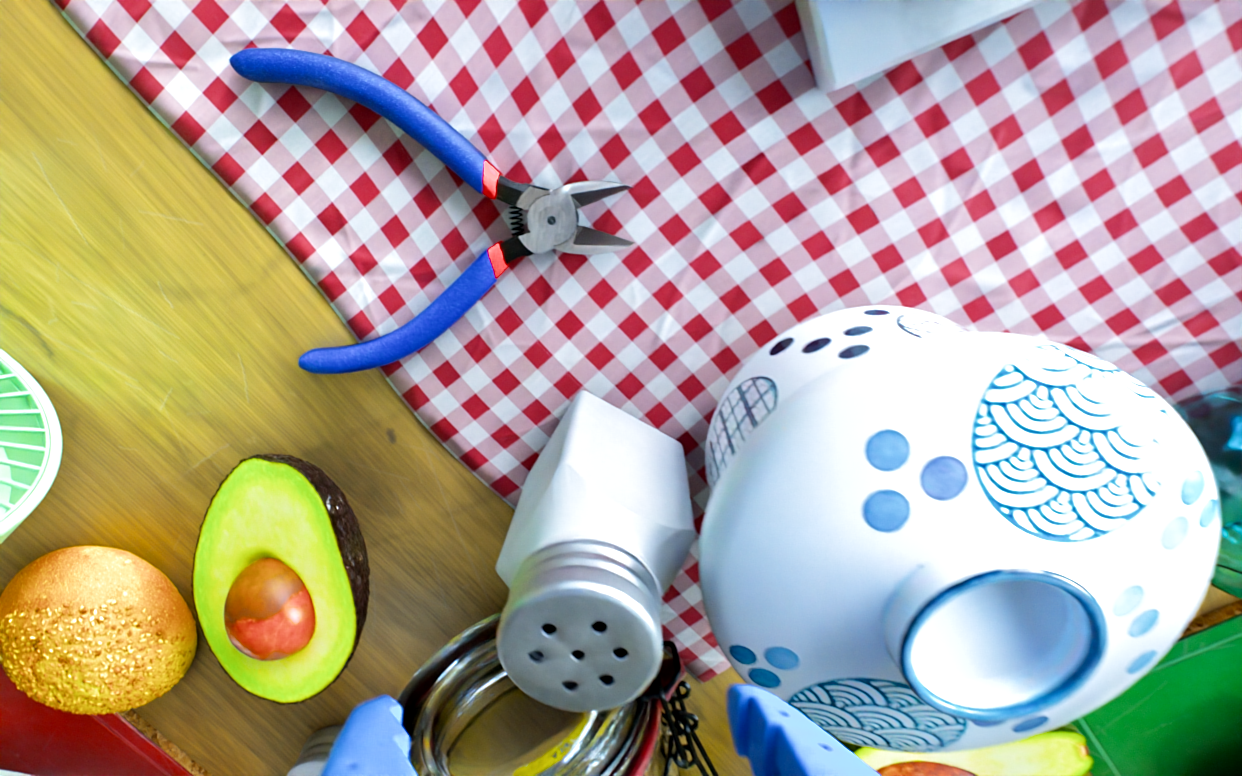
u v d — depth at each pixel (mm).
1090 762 230
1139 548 129
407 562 254
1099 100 181
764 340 212
